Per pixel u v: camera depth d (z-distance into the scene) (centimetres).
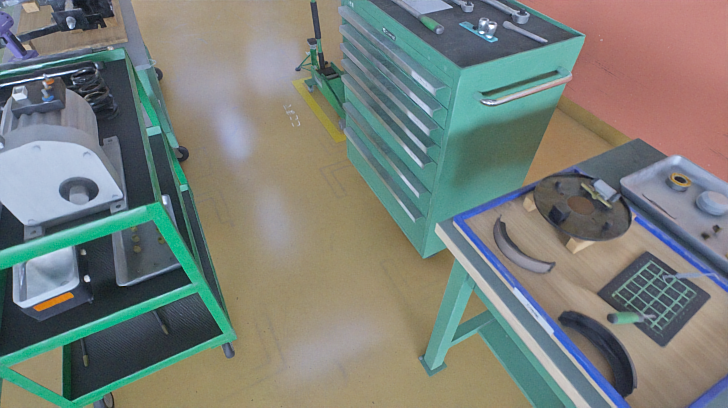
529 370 125.9
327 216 194.8
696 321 71.4
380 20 127.1
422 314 159.4
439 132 118.3
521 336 73.3
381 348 149.6
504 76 108.9
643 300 73.9
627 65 211.9
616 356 65.5
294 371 143.5
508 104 118.5
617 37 211.6
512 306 74.4
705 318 71.8
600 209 85.4
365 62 144.3
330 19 356.1
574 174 92.8
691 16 179.2
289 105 261.0
